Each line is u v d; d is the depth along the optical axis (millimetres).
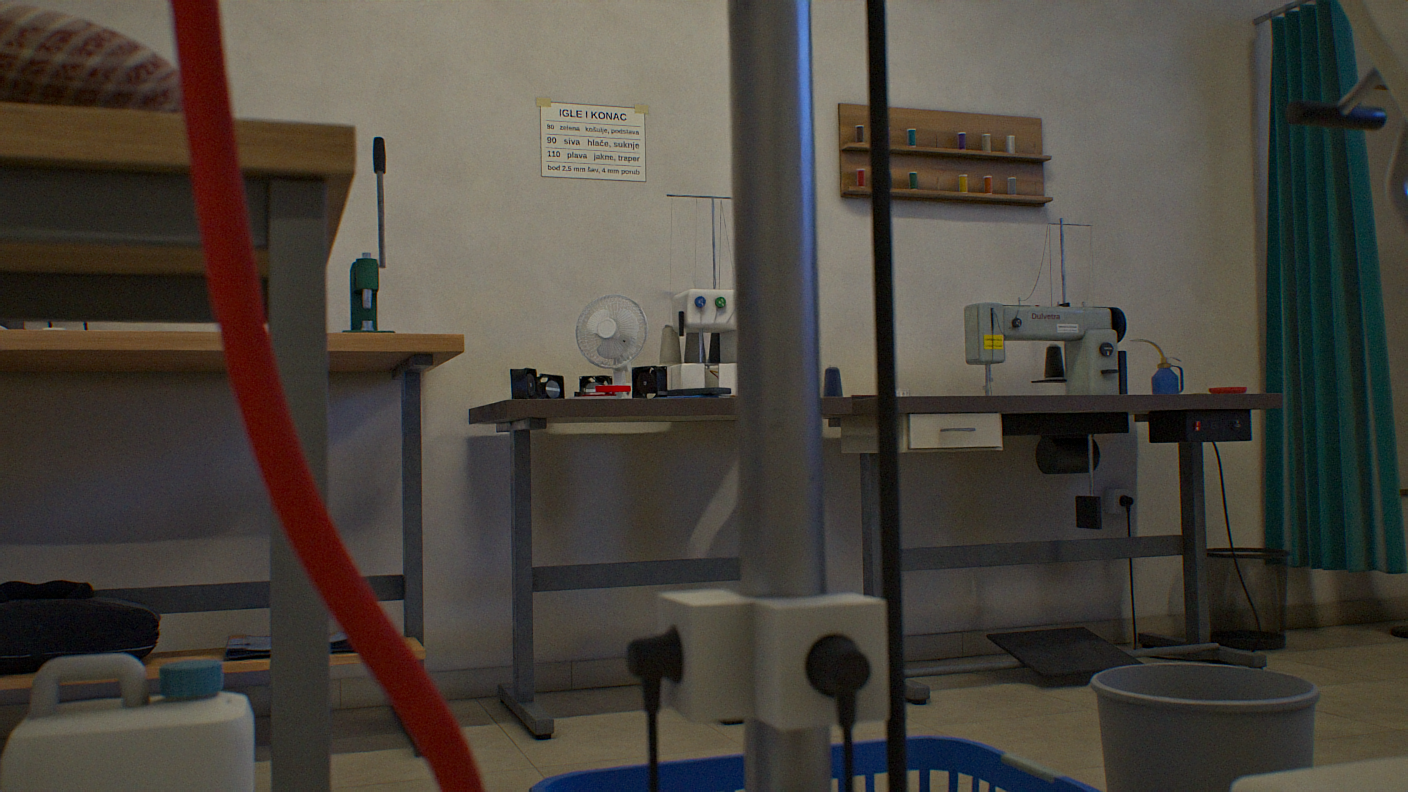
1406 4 1127
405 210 3329
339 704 3204
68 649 2548
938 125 3850
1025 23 3987
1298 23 4094
